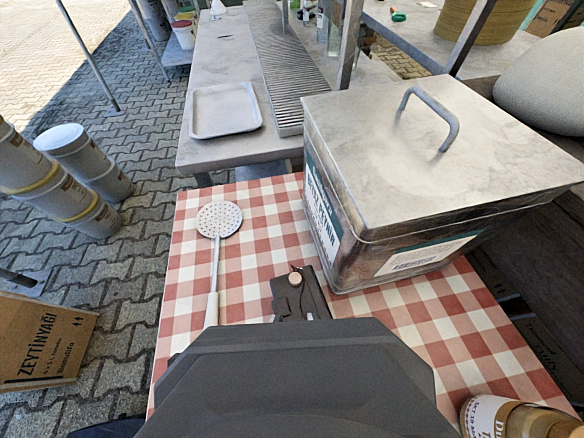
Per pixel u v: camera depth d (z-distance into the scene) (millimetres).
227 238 455
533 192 189
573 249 273
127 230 1389
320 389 61
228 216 484
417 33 750
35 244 1358
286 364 75
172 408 57
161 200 1523
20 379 760
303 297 299
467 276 388
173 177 1654
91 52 3295
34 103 2437
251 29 1019
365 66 804
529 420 207
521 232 327
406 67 2545
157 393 84
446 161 214
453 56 469
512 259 347
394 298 372
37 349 822
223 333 98
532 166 205
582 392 777
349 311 363
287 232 457
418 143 231
